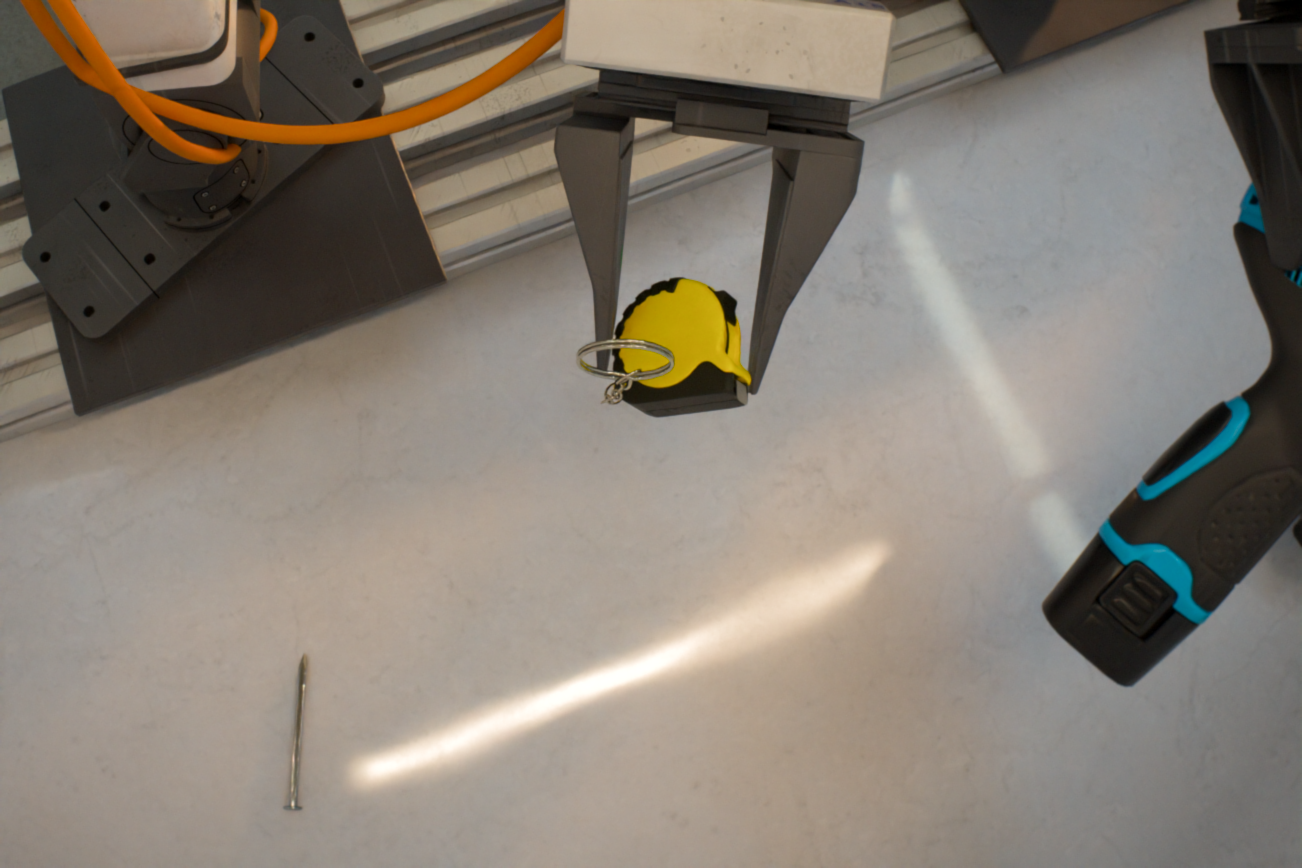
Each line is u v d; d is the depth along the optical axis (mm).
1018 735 536
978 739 536
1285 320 355
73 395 568
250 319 582
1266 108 347
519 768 540
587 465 597
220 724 550
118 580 578
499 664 560
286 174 601
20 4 1693
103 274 582
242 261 594
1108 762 527
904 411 603
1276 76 329
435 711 552
